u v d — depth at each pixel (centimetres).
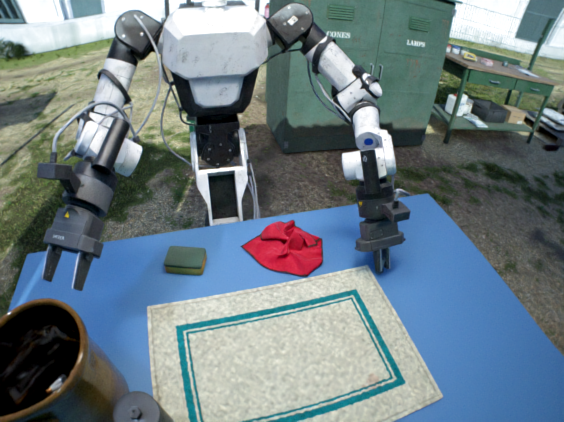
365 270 80.7
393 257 85.1
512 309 71.8
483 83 271.6
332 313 70.5
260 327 66.8
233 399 54.3
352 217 96.9
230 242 86.0
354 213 98.4
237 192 99.2
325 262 82.6
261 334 65.6
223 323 66.9
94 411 39.5
